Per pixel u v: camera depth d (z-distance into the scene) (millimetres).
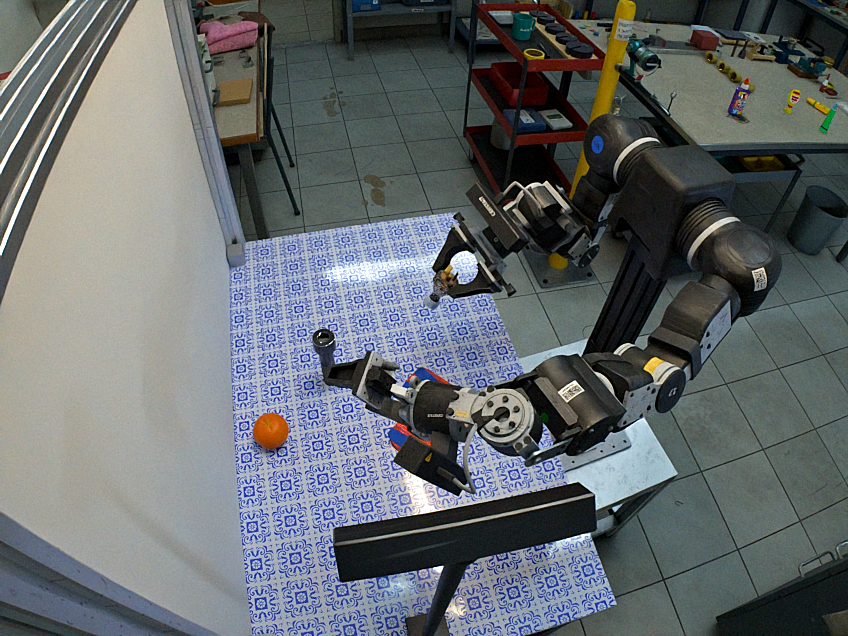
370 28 3798
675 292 2249
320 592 777
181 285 749
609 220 857
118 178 526
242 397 1000
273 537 831
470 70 2464
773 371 1980
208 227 1023
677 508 1626
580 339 2074
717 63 2049
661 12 4091
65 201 388
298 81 3405
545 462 928
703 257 689
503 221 775
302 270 1216
